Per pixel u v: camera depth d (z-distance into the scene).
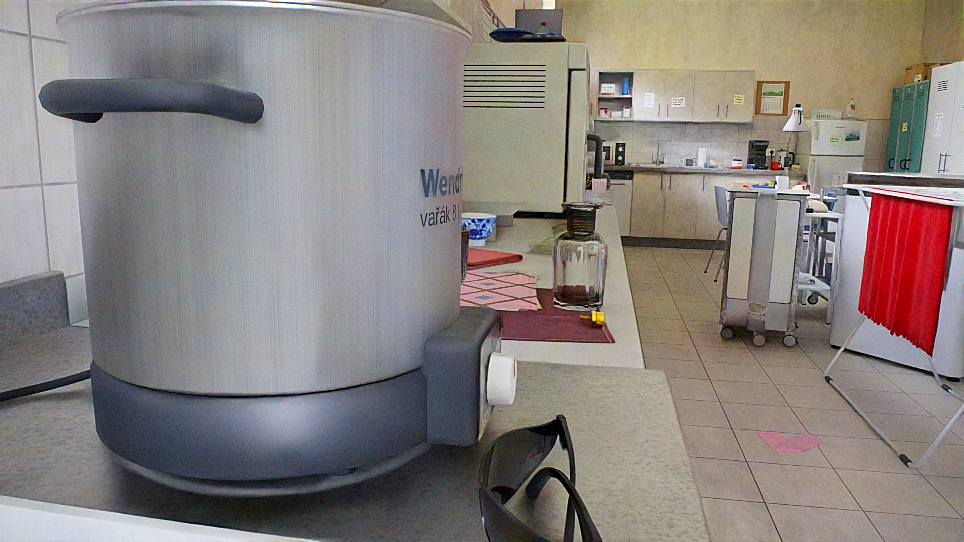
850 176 3.684
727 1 7.619
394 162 0.374
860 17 7.405
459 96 0.430
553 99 1.829
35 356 0.617
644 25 7.821
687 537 0.350
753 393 3.134
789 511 2.099
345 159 0.355
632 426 0.491
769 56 7.644
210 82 0.297
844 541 1.933
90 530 0.303
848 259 3.729
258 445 0.364
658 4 7.754
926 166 6.100
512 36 1.912
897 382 3.305
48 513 0.307
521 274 1.039
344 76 0.347
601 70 7.688
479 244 1.349
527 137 1.859
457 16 1.599
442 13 1.499
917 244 2.490
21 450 0.428
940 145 5.850
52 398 0.517
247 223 0.344
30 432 0.456
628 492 0.396
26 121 0.674
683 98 7.568
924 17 7.288
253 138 0.337
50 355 0.621
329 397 0.373
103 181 0.358
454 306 0.449
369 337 0.380
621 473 0.419
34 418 0.479
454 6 2.538
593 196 2.924
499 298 0.871
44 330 0.687
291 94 0.338
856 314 3.712
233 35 0.327
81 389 0.538
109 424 0.391
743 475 2.335
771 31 7.594
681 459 0.439
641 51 7.878
